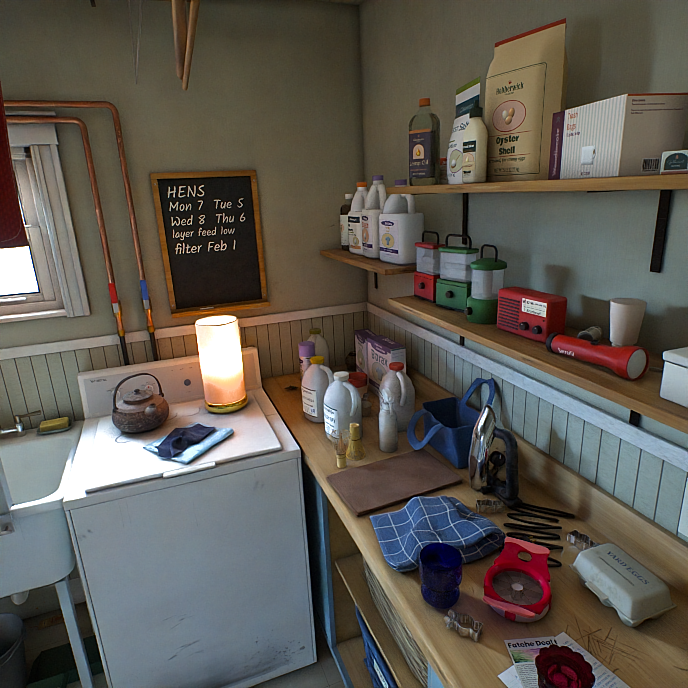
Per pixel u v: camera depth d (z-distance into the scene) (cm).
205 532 155.6
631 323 95.4
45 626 209.8
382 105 194.0
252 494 158.1
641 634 91.5
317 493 166.3
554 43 98.8
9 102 164.6
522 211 130.3
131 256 194.4
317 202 214.9
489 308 124.2
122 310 198.3
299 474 162.4
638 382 86.3
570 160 92.4
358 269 229.9
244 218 205.0
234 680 174.7
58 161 176.0
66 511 138.7
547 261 124.6
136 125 183.5
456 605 99.6
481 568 108.9
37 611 216.2
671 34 88.7
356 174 217.9
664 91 91.3
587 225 111.7
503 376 145.7
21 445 185.7
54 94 172.4
